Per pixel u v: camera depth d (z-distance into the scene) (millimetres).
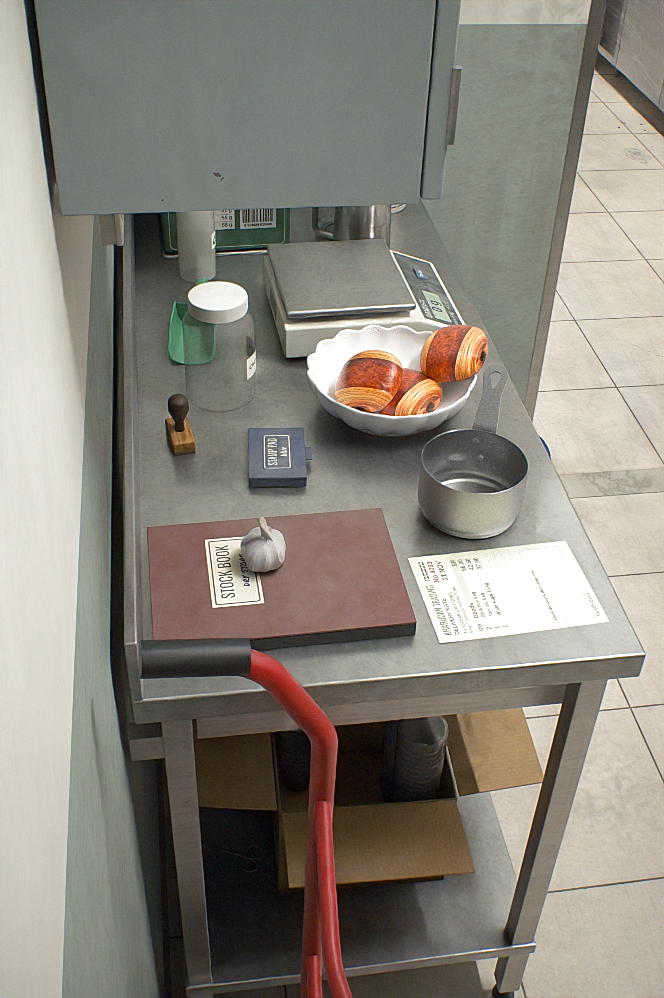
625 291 3804
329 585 1317
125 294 1707
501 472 1491
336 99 842
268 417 1620
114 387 1612
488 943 1717
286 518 1410
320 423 1612
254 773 1674
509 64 2156
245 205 885
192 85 819
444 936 1724
